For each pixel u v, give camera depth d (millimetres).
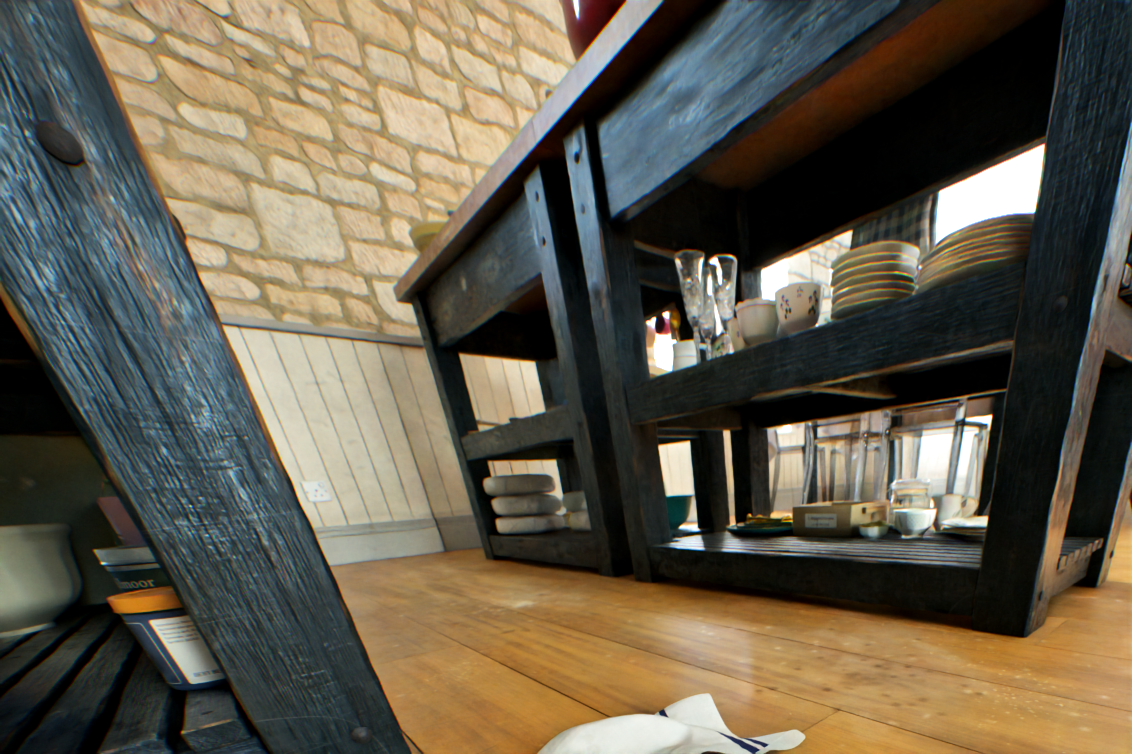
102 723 406
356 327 2216
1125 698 545
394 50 2064
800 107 982
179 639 425
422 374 2381
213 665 443
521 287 1340
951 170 961
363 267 2178
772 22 704
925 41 850
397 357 2300
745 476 1548
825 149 1097
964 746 471
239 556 351
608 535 1460
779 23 698
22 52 249
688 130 848
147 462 311
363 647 420
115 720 390
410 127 2159
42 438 904
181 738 599
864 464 4774
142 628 415
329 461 2236
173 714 415
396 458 2400
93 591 992
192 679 440
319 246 2070
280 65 1871
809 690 618
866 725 523
